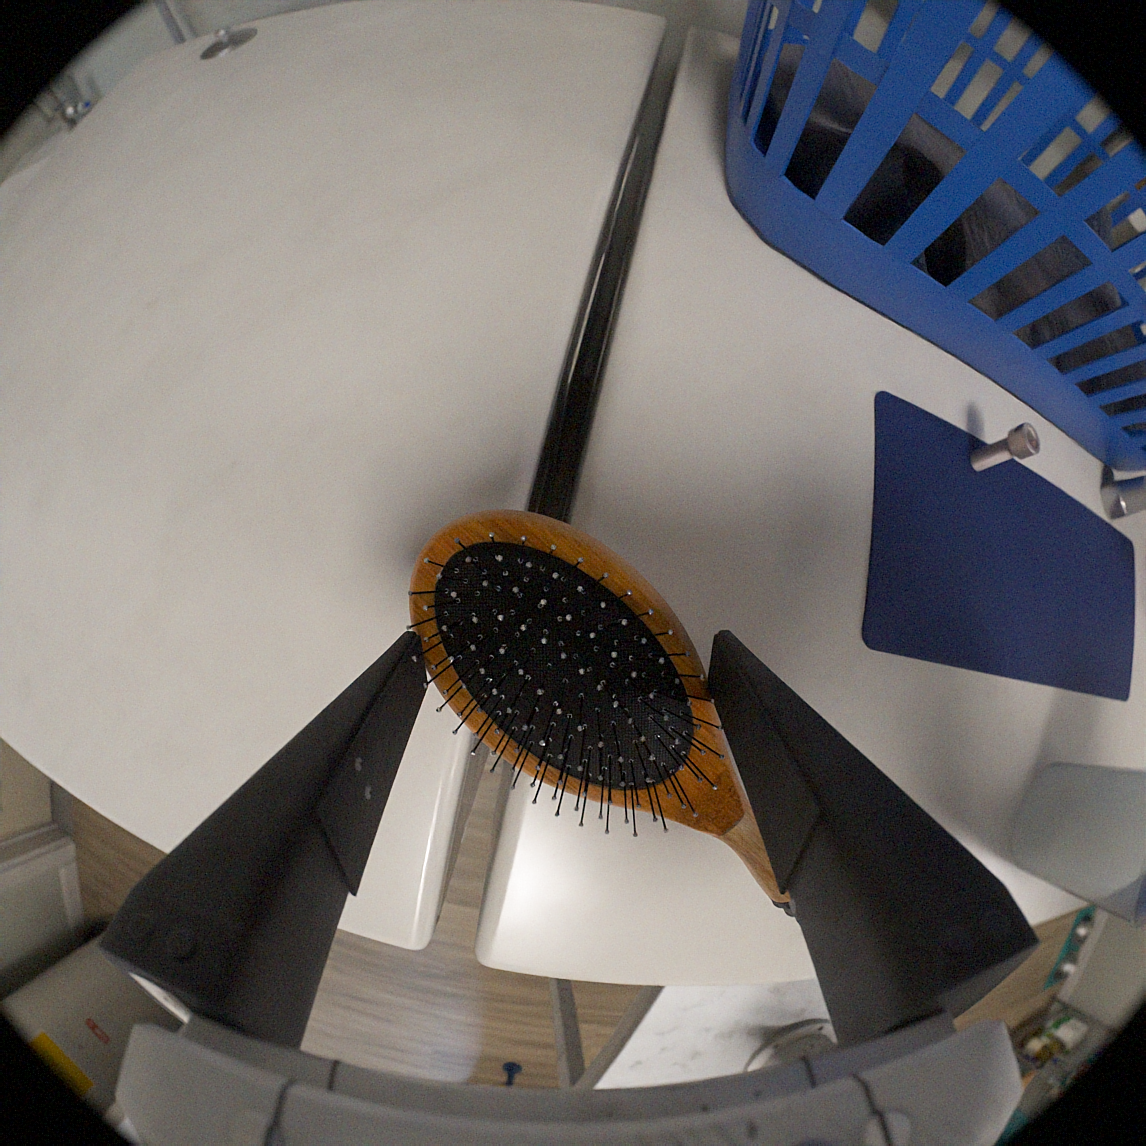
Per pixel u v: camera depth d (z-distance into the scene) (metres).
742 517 0.211
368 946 1.036
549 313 0.214
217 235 0.207
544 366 0.211
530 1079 1.010
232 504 0.192
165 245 0.203
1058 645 0.222
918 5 0.138
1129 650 0.232
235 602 0.188
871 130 0.121
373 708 0.097
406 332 0.208
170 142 0.214
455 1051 1.007
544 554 0.130
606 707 0.125
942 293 0.186
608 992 1.073
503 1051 1.020
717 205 0.233
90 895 0.931
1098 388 0.215
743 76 0.176
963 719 0.211
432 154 0.223
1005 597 0.220
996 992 1.144
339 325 0.206
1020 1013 1.135
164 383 0.195
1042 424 0.243
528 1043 1.031
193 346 0.198
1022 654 0.217
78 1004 0.516
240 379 0.199
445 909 1.072
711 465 0.212
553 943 0.182
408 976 1.034
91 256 0.198
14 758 0.806
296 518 0.194
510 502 0.203
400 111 0.227
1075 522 0.235
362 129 0.223
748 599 0.207
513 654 0.126
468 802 0.291
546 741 0.119
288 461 0.196
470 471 0.203
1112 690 0.225
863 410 0.224
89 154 0.209
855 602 0.211
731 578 0.207
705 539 0.208
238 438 0.195
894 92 0.098
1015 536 0.225
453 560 0.131
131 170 0.209
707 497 0.210
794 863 0.072
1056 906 0.204
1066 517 0.234
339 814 0.074
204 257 0.204
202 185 0.210
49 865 0.807
